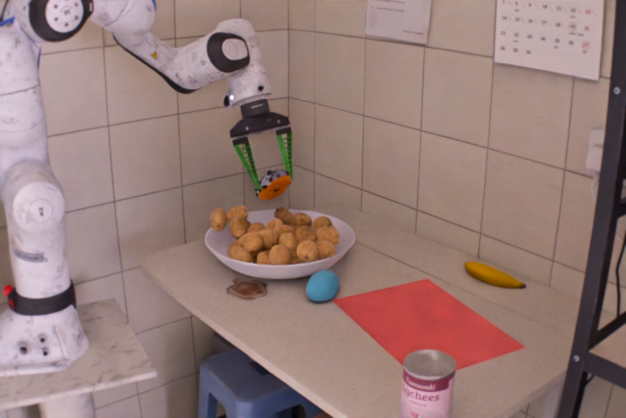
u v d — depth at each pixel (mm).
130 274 1839
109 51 1631
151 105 1747
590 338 882
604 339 917
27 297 1224
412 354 992
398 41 1630
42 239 1165
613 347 892
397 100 1677
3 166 1183
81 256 1730
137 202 1796
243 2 1833
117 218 1771
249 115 1477
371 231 1733
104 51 1624
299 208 2091
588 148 1255
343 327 1282
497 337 1236
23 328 1224
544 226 1414
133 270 1842
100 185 1715
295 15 1912
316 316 1321
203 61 1382
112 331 1393
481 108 1481
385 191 1780
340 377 1124
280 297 1395
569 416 926
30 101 1119
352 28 1744
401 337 1242
